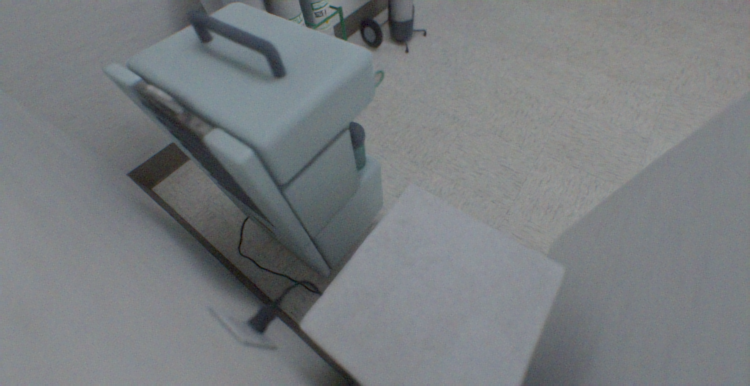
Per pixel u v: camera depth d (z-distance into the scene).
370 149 1.136
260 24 0.531
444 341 0.356
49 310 0.156
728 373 0.204
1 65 0.703
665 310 0.281
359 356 0.353
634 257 0.377
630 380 0.274
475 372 0.336
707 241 0.283
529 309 0.369
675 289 0.285
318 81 0.426
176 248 0.530
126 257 0.302
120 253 0.300
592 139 1.089
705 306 0.246
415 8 1.713
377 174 0.735
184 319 0.271
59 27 0.742
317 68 0.444
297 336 0.683
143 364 0.171
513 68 1.348
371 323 0.373
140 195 0.807
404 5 1.354
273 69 0.425
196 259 0.582
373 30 1.418
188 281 0.395
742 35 1.345
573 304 0.461
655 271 0.325
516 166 1.046
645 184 0.465
